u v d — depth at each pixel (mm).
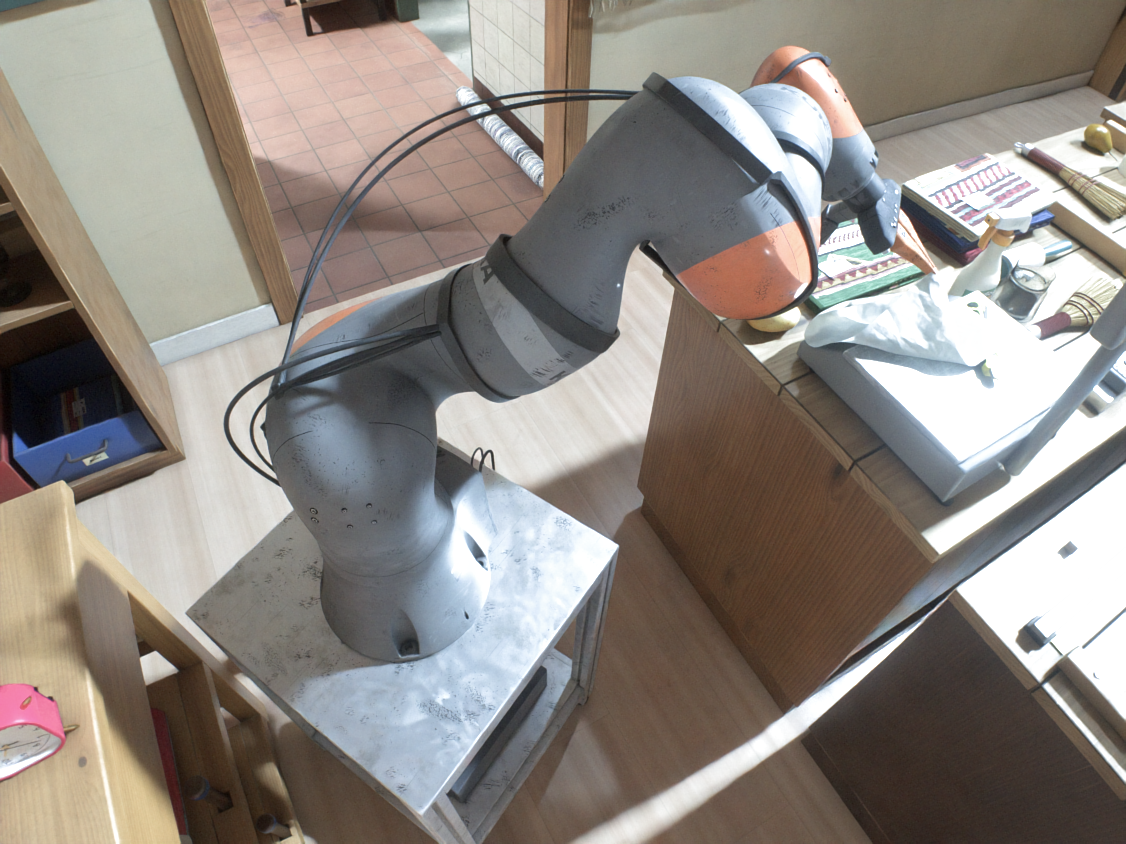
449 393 739
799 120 683
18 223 1507
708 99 542
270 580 993
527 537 1052
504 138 2996
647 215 573
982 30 3062
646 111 551
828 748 1442
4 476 1676
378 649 911
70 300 1452
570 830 1424
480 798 1324
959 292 1194
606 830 1425
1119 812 804
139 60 1582
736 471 1387
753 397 1241
